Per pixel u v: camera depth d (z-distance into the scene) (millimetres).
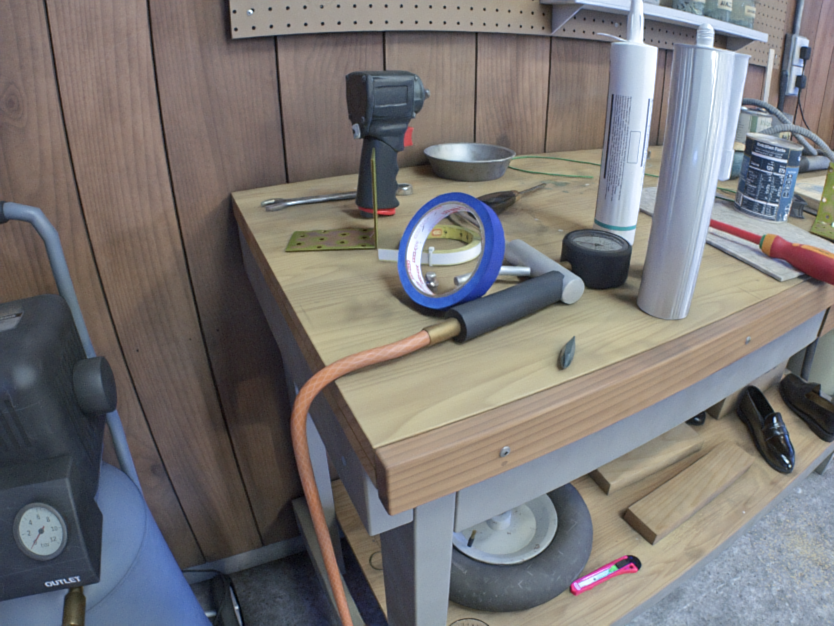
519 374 352
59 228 674
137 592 553
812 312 488
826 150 866
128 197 705
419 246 456
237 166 761
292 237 582
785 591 985
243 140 747
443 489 307
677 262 388
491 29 809
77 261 707
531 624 798
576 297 435
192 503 992
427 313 429
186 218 759
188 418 907
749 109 1008
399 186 744
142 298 779
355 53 761
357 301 449
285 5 661
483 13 790
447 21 772
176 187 732
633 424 481
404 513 382
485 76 873
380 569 911
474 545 909
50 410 444
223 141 735
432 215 442
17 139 594
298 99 756
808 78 1332
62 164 640
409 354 376
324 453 950
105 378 539
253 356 914
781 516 1189
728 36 1052
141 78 642
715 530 934
